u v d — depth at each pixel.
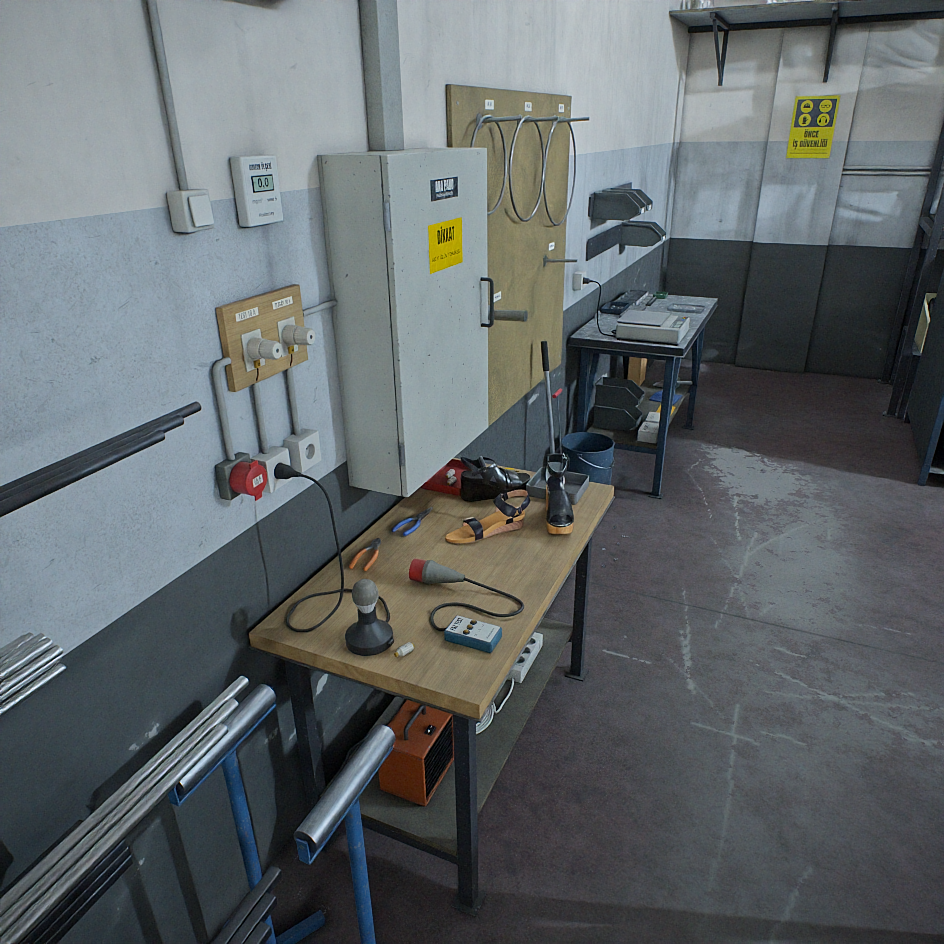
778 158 5.341
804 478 4.146
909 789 2.209
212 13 1.345
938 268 5.260
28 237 1.101
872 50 4.917
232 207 1.472
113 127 1.200
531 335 3.191
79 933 1.425
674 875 1.965
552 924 1.849
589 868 1.987
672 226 5.884
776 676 2.667
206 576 1.585
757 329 5.877
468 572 1.941
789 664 2.725
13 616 1.183
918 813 2.132
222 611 1.652
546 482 2.216
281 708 1.935
